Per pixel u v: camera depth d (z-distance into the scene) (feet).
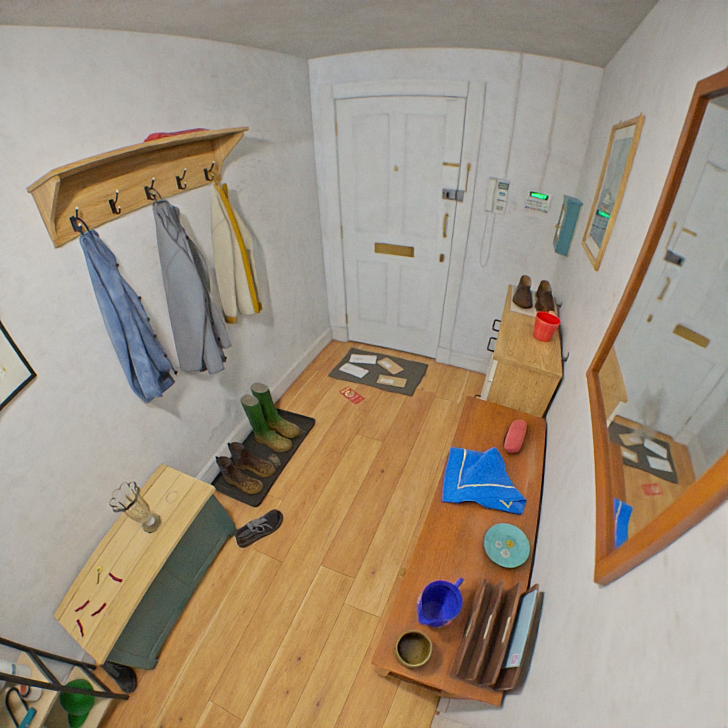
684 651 0.798
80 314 3.020
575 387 3.144
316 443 7.293
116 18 1.122
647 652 0.995
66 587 3.781
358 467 6.894
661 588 1.066
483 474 3.268
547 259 5.830
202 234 4.238
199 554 5.091
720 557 0.783
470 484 3.222
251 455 6.649
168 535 4.328
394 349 9.434
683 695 0.708
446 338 8.403
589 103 3.062
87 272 2.861
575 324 3.611
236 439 7.080
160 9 1.229
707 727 0.549
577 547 2.089
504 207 5.300
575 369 3.274
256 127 3.914
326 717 4.210
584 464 2.410
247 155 4.132
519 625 2.237
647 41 1.122
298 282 7.230
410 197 5.884
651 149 1.465
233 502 6.410
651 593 1.122
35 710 2.523
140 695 4.171
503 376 3.958
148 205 3.155
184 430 5.567
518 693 2.068
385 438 7.358
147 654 4.249
